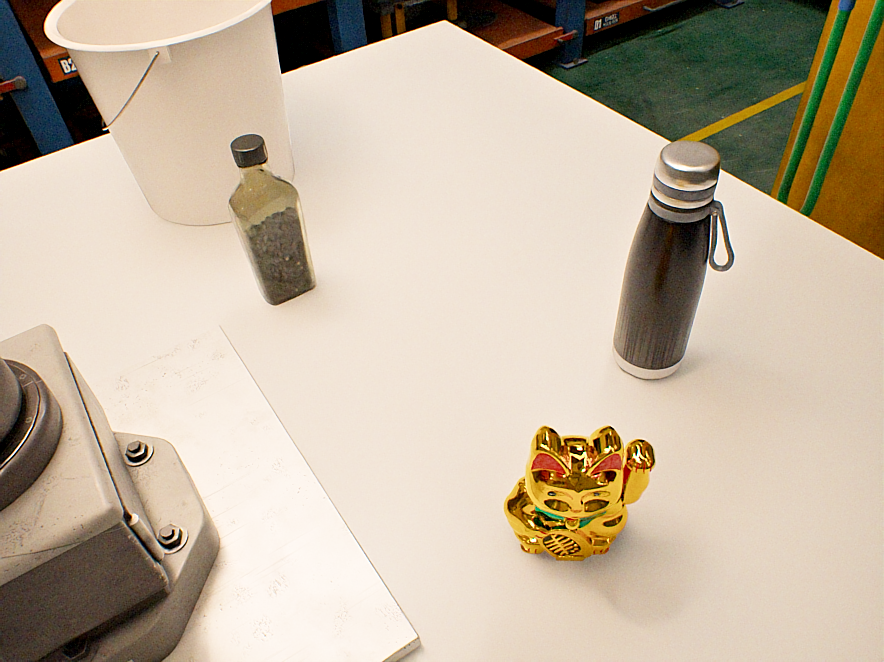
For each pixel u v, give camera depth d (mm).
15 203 1024
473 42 1304
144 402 716
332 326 800
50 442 453
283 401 727
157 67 772
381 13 2580
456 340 772
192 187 899
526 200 945
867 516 595
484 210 935
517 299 811
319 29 3113
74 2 865
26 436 437
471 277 843
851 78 897
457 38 1321
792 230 867
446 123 1101
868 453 638
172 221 957
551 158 1013
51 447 454
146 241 936
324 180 1010
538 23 3021
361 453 675
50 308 853
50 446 453
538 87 1165
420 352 763
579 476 495
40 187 1050
